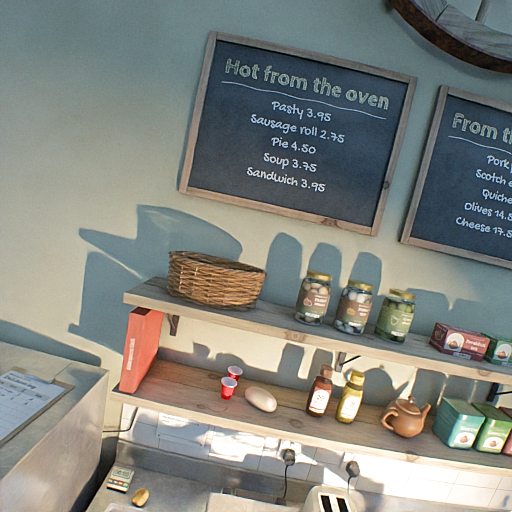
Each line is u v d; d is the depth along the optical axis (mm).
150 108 881
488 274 917
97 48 860
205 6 832
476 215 881
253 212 916
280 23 832
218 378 957
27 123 900
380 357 727
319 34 833
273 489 1039
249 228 924
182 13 837
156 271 956
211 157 886
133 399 770
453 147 854
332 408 921
